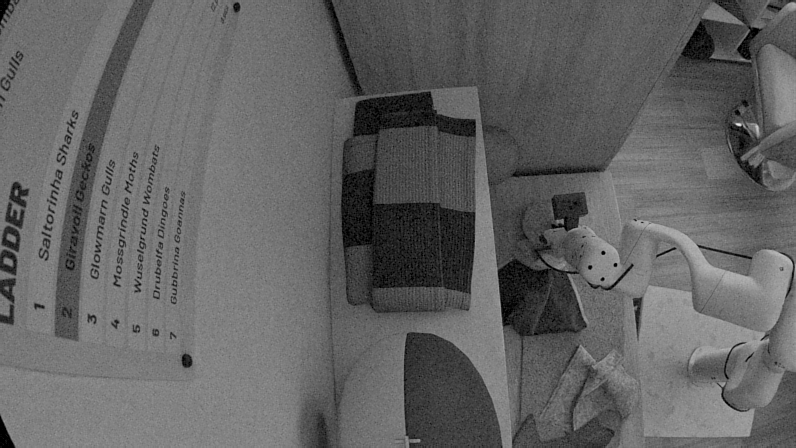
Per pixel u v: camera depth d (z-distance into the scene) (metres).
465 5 0.612
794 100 1.546
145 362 0.181
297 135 0.483
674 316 1.176
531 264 1.118
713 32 2.207
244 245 0.332
